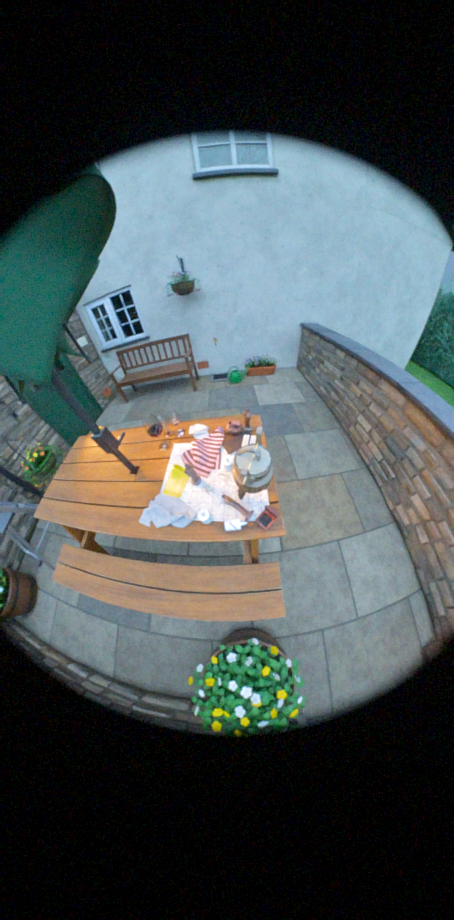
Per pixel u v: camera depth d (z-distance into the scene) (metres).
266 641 0.504
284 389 2.493
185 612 0.536
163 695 0.352
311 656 0.508
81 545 0.776
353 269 1.629
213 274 1.825
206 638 0.657
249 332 2.523
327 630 0.604
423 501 0.752
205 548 1.102
